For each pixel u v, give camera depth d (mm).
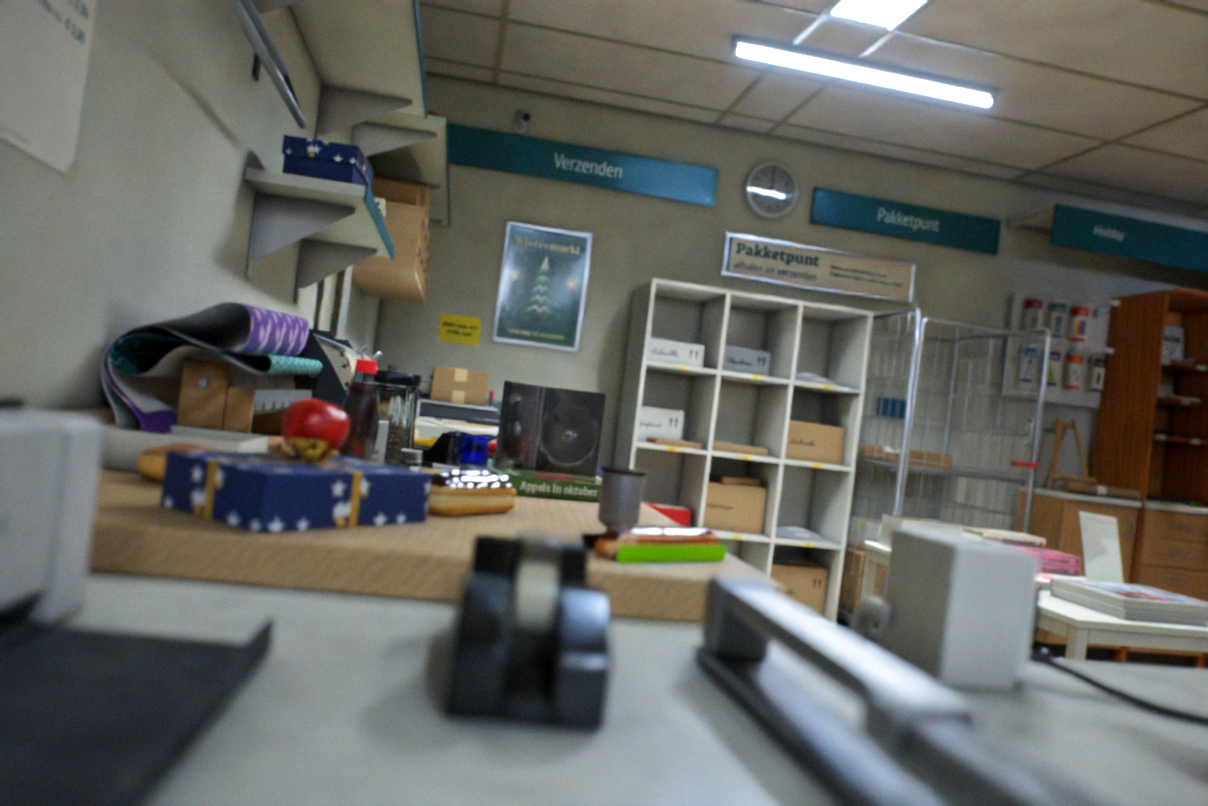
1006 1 3088
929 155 4827
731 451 4462
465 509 960
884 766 395
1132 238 4734
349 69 2114
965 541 603
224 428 1165
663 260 4744
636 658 558
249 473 726
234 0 1084
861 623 679
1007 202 5087
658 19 3586
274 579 699
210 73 1348
